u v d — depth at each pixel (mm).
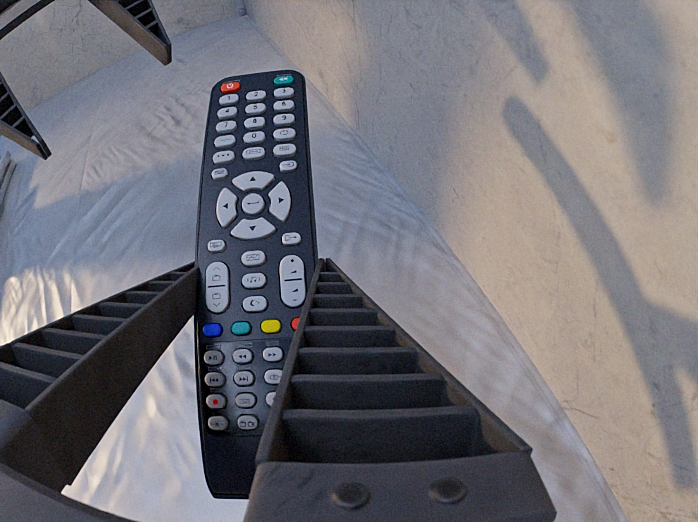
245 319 135
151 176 444
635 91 113
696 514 109
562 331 223
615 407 185
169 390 278
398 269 332
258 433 121
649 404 154
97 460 239
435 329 296
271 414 58
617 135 133
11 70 610
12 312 334
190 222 387
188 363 292
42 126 626
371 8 284
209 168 157
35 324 322
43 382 59
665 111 103
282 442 58
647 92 107
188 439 254
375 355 79
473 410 58
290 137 162
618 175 141
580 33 124
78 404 64
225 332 133
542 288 231
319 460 61
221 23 805
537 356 262
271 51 639
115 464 238
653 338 146
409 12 238
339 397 69
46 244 394
